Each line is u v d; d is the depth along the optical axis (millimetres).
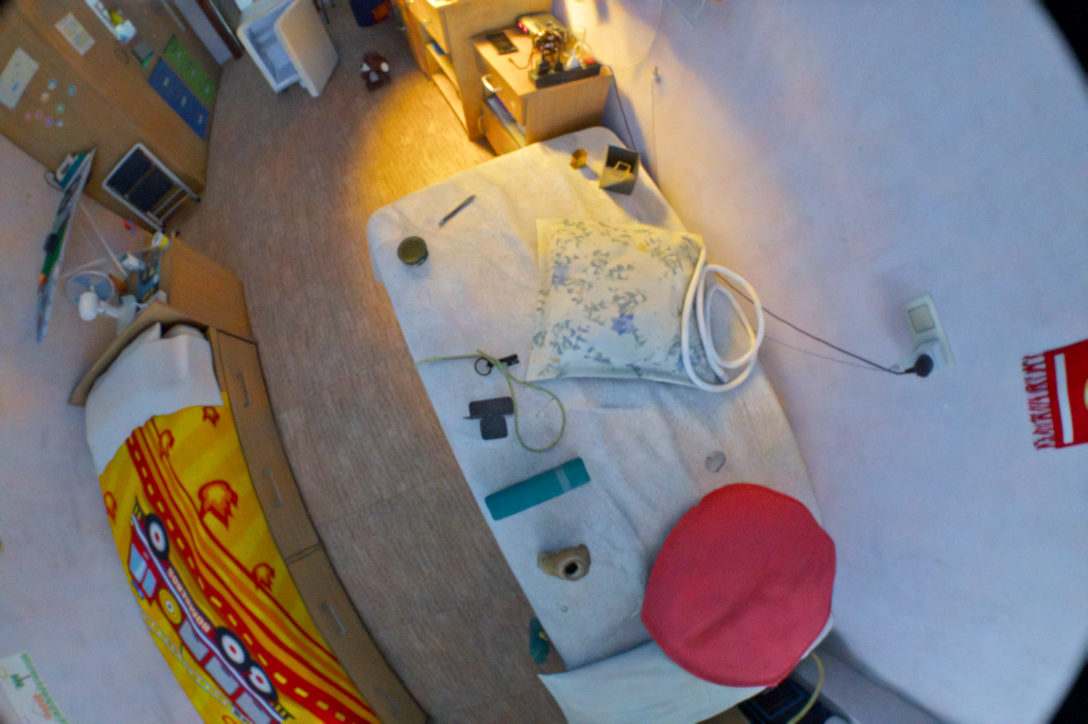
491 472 867
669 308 799
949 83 148
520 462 871
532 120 1026
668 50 688
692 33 581
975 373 306
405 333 956
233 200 1558
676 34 624
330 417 1339
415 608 1204
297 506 1202
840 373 697
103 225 1085
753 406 880
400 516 1271
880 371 563
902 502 545
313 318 1412
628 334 804
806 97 441
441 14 846
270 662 682
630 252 830
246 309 1425
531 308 922
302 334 1401
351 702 795
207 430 889
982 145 151
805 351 764
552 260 871
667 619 658
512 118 1215
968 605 270
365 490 1289
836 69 338
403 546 1250
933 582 413
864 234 486
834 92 375
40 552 354
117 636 524
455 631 1186
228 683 663
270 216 1519
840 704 617
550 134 1125
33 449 483
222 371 1078
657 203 988
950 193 256
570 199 972
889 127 311
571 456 870
